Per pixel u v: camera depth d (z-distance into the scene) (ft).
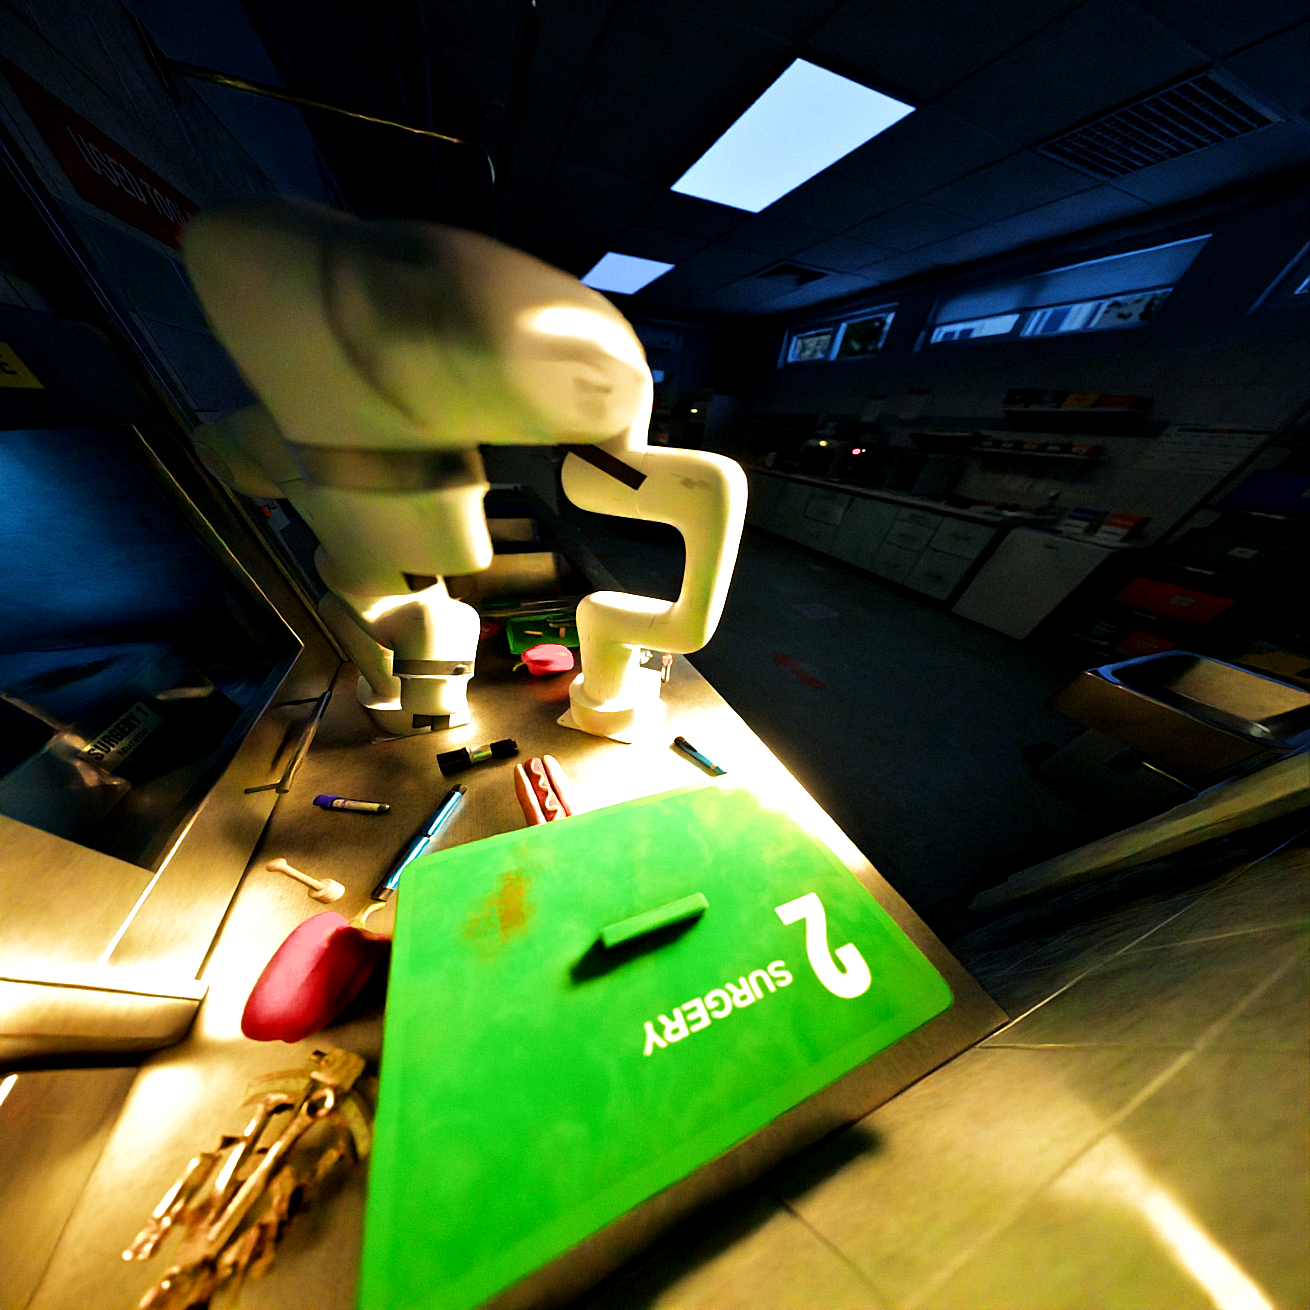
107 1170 0.813
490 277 0.404
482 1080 0.736
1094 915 1.964
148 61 2.078
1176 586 6.955
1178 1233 0.395
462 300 0.390
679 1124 0.703
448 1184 0.635
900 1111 0.892
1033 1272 0.421
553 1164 0.658
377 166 7.204
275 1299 0.707
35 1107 0.753
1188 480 7.337
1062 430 8.736
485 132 6.128
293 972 0.956
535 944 0.928
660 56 4.648
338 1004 0.975
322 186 5.667
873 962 0.936
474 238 0.408
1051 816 4.782
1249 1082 0.539
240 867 1.311
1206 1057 0.624
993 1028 1.093
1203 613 6.750
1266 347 6.353
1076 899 2.678
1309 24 3.850
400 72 4.552
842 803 4.770
